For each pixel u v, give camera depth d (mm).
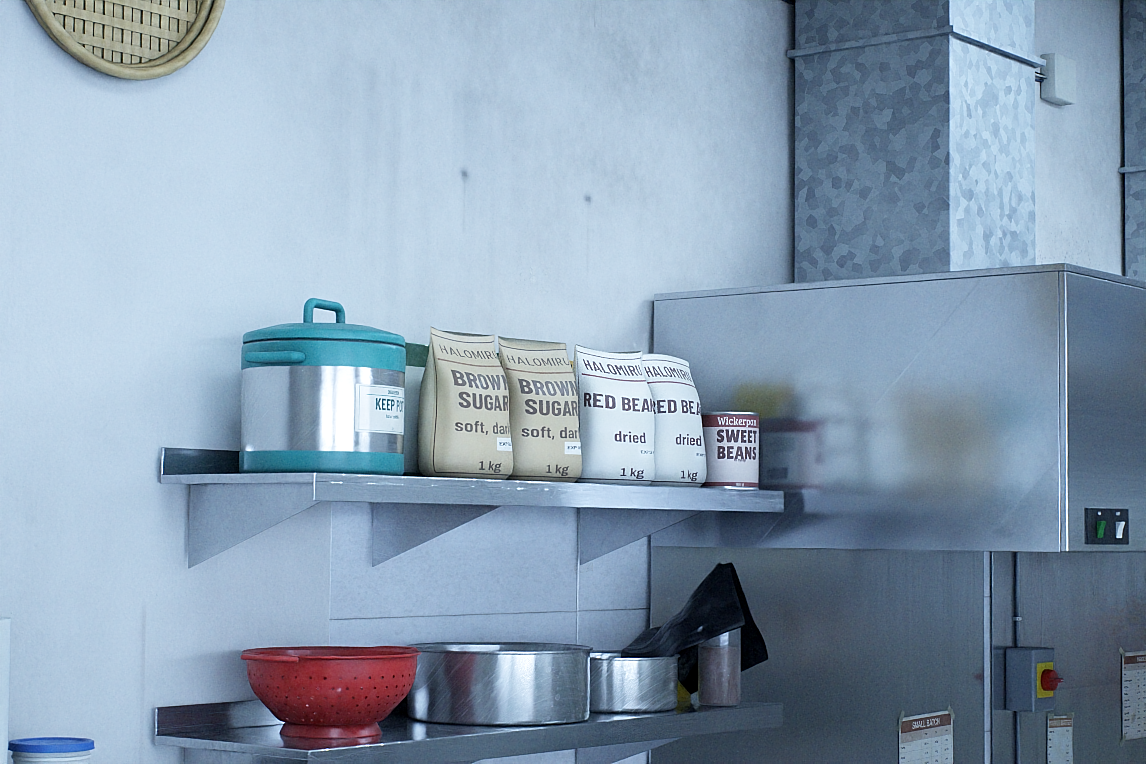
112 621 2723
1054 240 4805
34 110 2659
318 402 2705
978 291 3233
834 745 3994
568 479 3057
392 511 3050
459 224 3262
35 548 2636
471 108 3293
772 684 3843
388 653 2884
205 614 2843
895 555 4190
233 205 2908
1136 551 3299
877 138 3839
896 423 3307
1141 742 5038
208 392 2862
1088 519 3167
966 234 3779
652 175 3647
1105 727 4893
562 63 3470
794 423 3423
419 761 2723
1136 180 5048
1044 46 4803
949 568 4353
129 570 2748
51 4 2674
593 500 3017
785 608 3885
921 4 3800
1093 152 4977
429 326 3202
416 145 3194
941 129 3759
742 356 3493
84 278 2709
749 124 3880
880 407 3327
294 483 2662
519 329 3362
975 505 3214
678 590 3635
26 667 2619
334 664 2691
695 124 3750
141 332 2777
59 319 2677
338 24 3077
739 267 3839
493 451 2912
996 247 3864
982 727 4434
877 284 3345
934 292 3280
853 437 3353
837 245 3877
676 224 3696
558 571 3415
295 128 3003
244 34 2936
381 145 3136
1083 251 4917
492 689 2924
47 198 2670
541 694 2940
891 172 3816
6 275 2618
